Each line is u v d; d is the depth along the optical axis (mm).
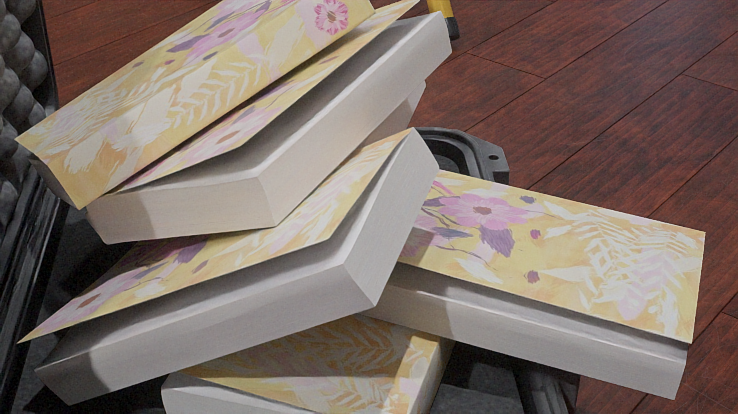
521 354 620
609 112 1201
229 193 564
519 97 1227
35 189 771
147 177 601
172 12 1402
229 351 559
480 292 624
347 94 609
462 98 1222
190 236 640
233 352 559
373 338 628
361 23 690
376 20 676
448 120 1179
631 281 626
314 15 638
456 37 1321
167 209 594
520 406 633
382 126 695
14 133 721
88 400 630
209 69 620
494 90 1240
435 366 626
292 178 568
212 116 621
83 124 634
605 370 607
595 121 1184
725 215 1034
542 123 1177
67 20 1374
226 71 623
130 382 590
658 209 1041
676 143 1147
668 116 1196
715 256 978
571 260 639
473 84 1251
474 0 1457
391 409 585
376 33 639
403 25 691
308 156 578
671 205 1047
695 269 646
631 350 593
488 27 1385
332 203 549
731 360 862
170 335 560
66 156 598
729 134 1165
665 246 666
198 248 600
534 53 1323
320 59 649
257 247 544
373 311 638
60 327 584
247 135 557
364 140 674
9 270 692
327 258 522
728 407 817
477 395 640
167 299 589
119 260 681
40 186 775
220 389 598
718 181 1085
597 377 612
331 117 595
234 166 578
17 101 756
